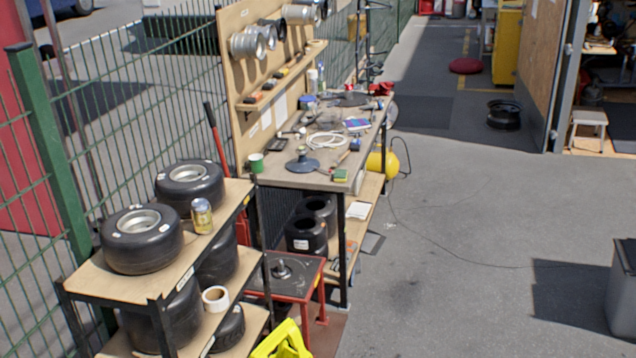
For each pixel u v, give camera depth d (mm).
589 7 4109
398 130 5404
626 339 2764
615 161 4547
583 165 4515
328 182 2696
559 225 3738
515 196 4124
